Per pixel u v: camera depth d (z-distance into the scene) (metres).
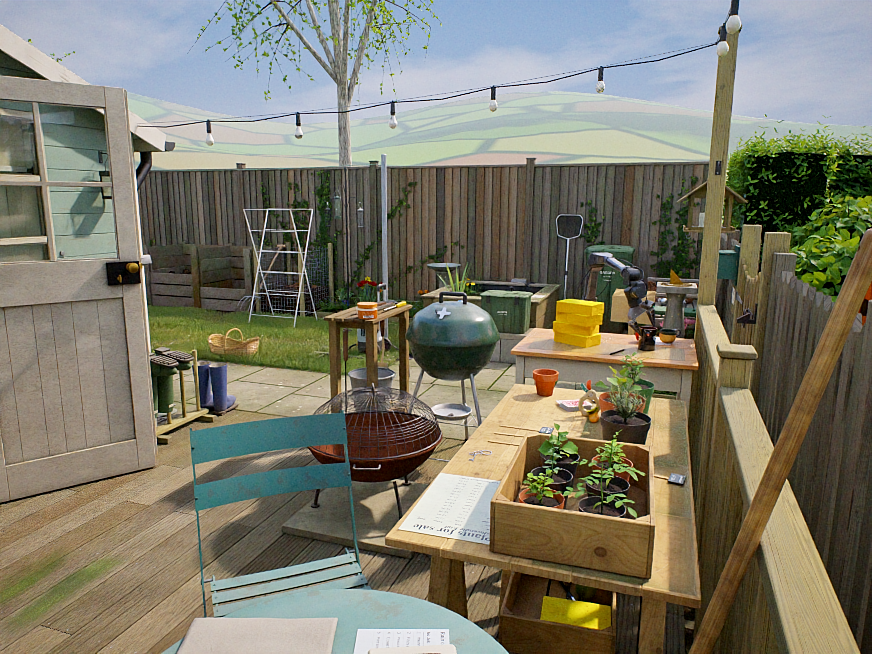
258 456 3.561
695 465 2.784
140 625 2.146
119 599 2.287
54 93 2.862
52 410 3.067
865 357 1.565
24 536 2.709
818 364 0.873
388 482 3.157
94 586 2.361
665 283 4.843
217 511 2.932
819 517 1.963
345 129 9.964
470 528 1.346
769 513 0.932
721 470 1.801
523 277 7.494
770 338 3.015
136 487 3.174
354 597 1.131
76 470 3.163
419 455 2.645
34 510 2.939
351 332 6.851
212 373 4.152
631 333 4.811
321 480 1.751
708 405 2.342
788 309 2.653
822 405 2.012
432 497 1.486
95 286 3.086
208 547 2.628
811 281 4.809
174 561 2.525
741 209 6.874
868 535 1.503
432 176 7.657
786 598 0.818
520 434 1.892
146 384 3.303
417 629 1.045
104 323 3.148
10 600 2.277
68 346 3.066
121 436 3.280
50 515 2.893
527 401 2.203
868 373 1.534
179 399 4.562
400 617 1.077
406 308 3.640
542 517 1.206
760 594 1.050
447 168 7.578
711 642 0.994
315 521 2.772
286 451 3.637
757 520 0.936
